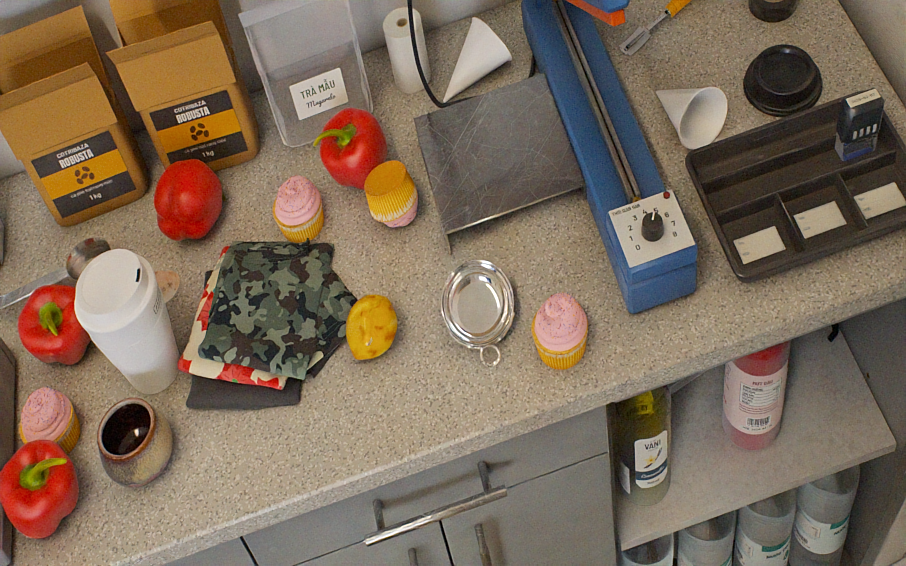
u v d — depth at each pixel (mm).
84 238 1404
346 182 1348
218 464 1195
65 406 1219
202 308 1281
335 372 1234
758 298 1198
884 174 1255
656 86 1387
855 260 1204
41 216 1437
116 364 1208
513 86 1375
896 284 1183
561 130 1324
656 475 1477
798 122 1296
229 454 1199
